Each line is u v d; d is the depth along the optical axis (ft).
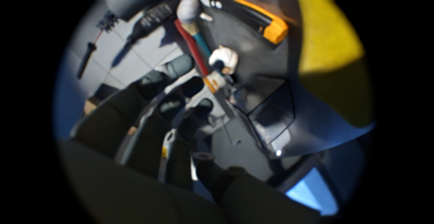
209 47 0.860
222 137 3.050
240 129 2.922
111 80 0.803
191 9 0.324
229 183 0.181
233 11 0.198
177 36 0.920
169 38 0.912
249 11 0.172
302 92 0.276
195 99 1.842
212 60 0.549
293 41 0.177
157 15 0.439
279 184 1.502
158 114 0.294
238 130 2.935
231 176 0.198
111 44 0.529
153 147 0.193
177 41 0.968
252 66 0.502
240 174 0.193
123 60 0.765
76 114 0.538
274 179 1.816
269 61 0.349
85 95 0.589
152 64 1.037
